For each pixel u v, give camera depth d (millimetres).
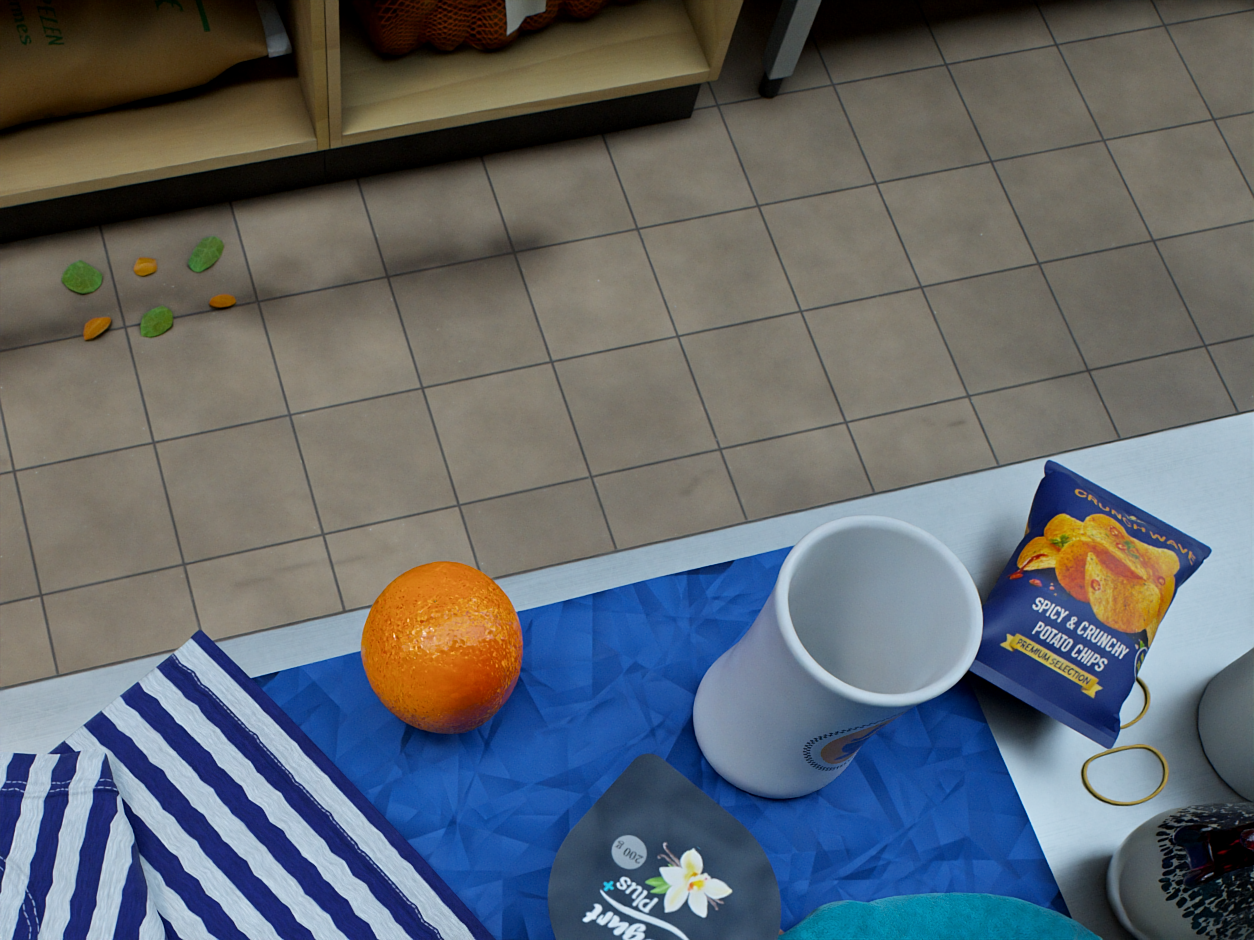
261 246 1555
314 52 1354
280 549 1449
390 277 1552
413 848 525
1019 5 1721
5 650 1399
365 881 520
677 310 1562
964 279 1597
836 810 543
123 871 499
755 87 1660
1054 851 544
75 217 1527
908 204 1623
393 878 521
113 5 1369
